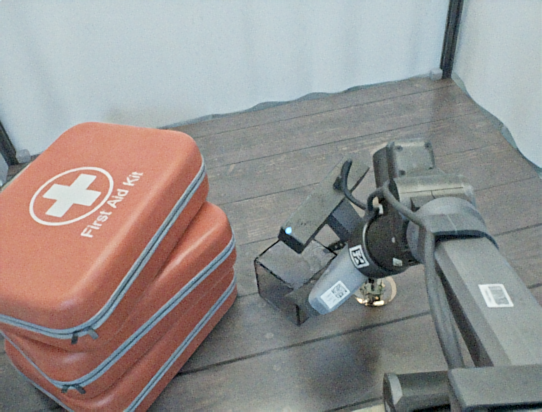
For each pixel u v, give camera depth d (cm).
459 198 39.9
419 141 49.1
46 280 47.7
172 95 101.5
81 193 55.8
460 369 25.1
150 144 60.2
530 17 84.4
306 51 103.0
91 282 47.3
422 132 98.2
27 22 86.0
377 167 52.3
